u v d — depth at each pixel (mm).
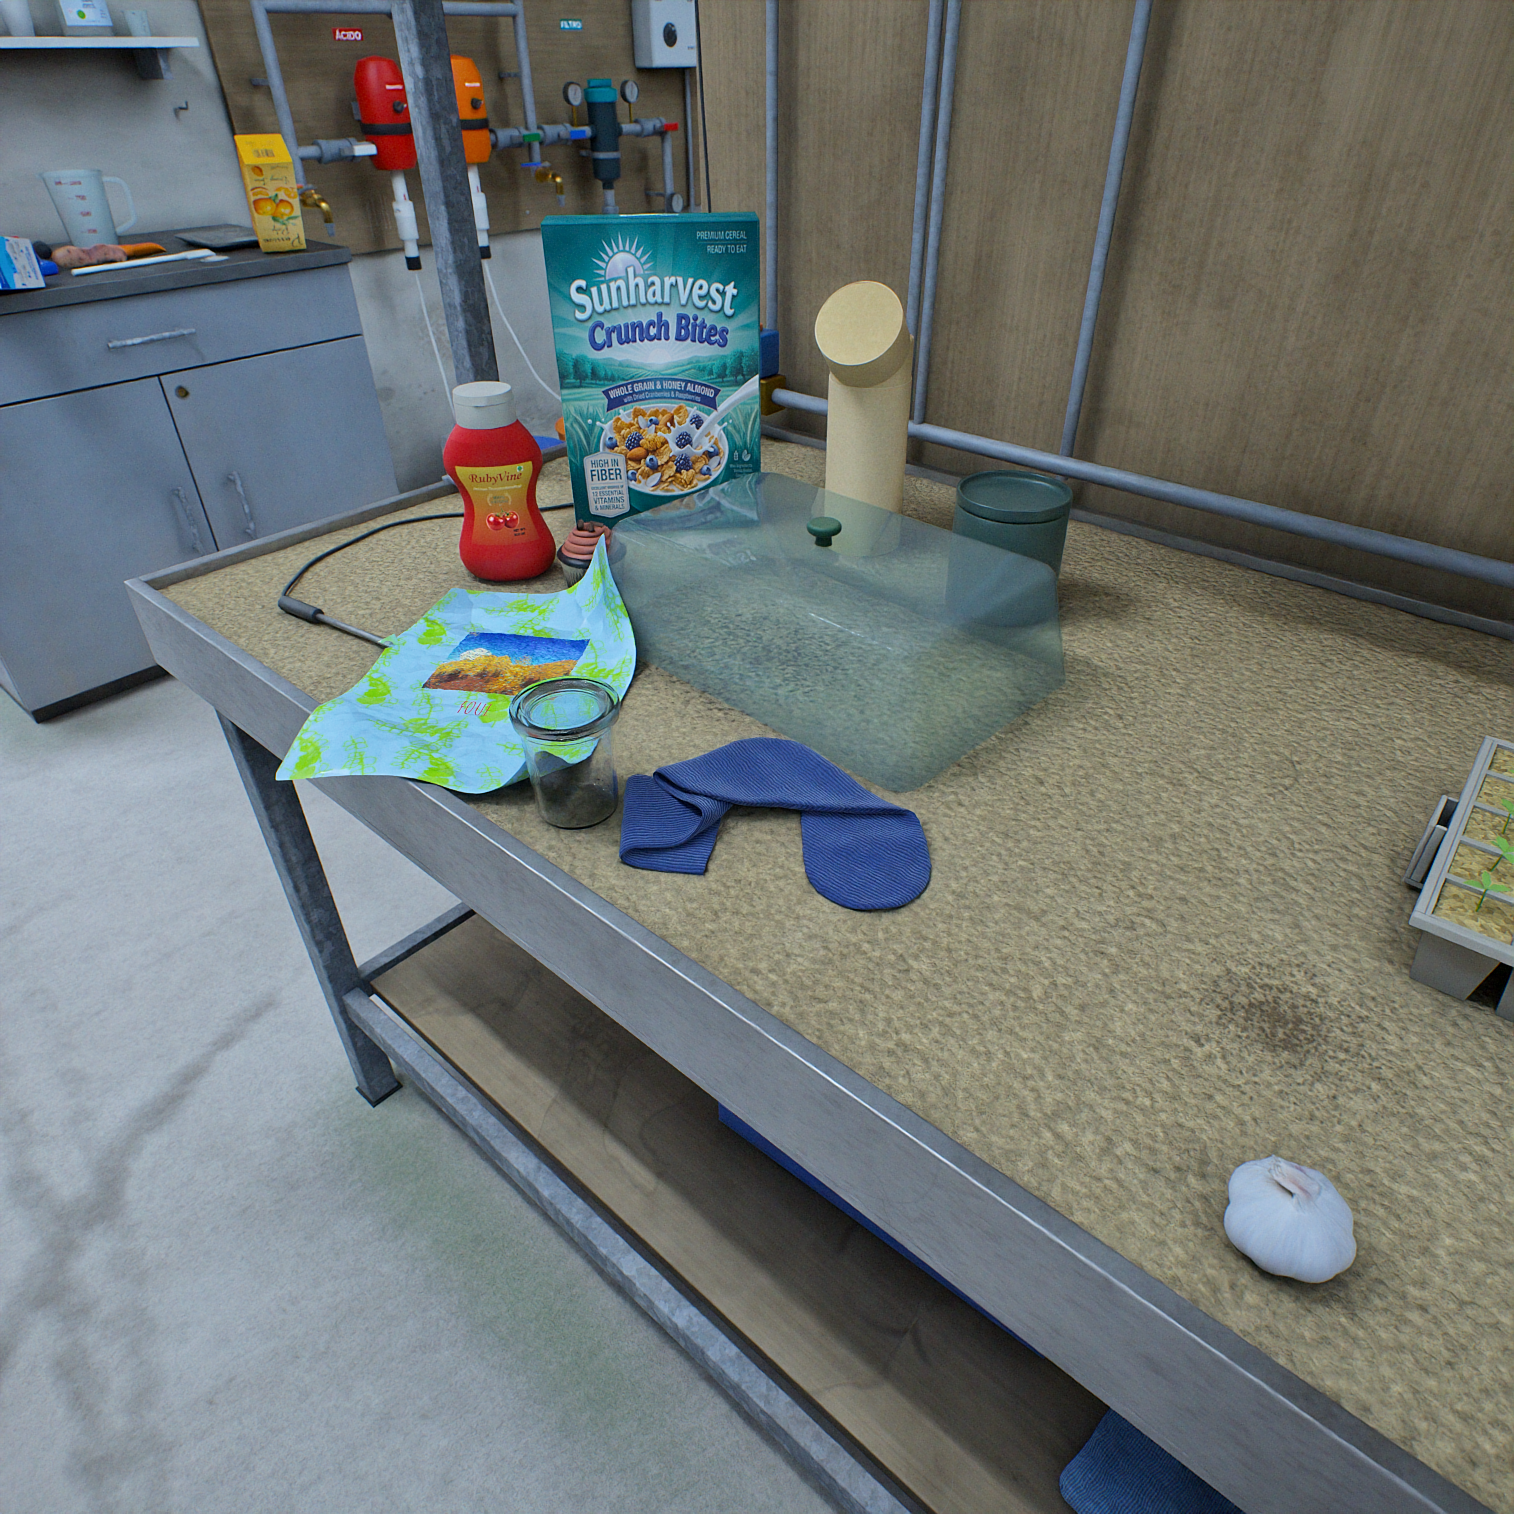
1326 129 846
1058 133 986
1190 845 658
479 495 931
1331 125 842
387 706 794
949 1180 462
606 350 976
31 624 2078
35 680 2123
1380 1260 434
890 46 1058
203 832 1905
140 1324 1171
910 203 1119
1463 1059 519
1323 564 998
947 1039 531
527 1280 1210
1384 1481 359
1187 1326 399
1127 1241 441
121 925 1704
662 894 623
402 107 2583
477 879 689
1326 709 792
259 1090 1433
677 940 590
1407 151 817
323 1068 1463
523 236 3212
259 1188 1310
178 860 1839
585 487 1053
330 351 2323
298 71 2547
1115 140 930
